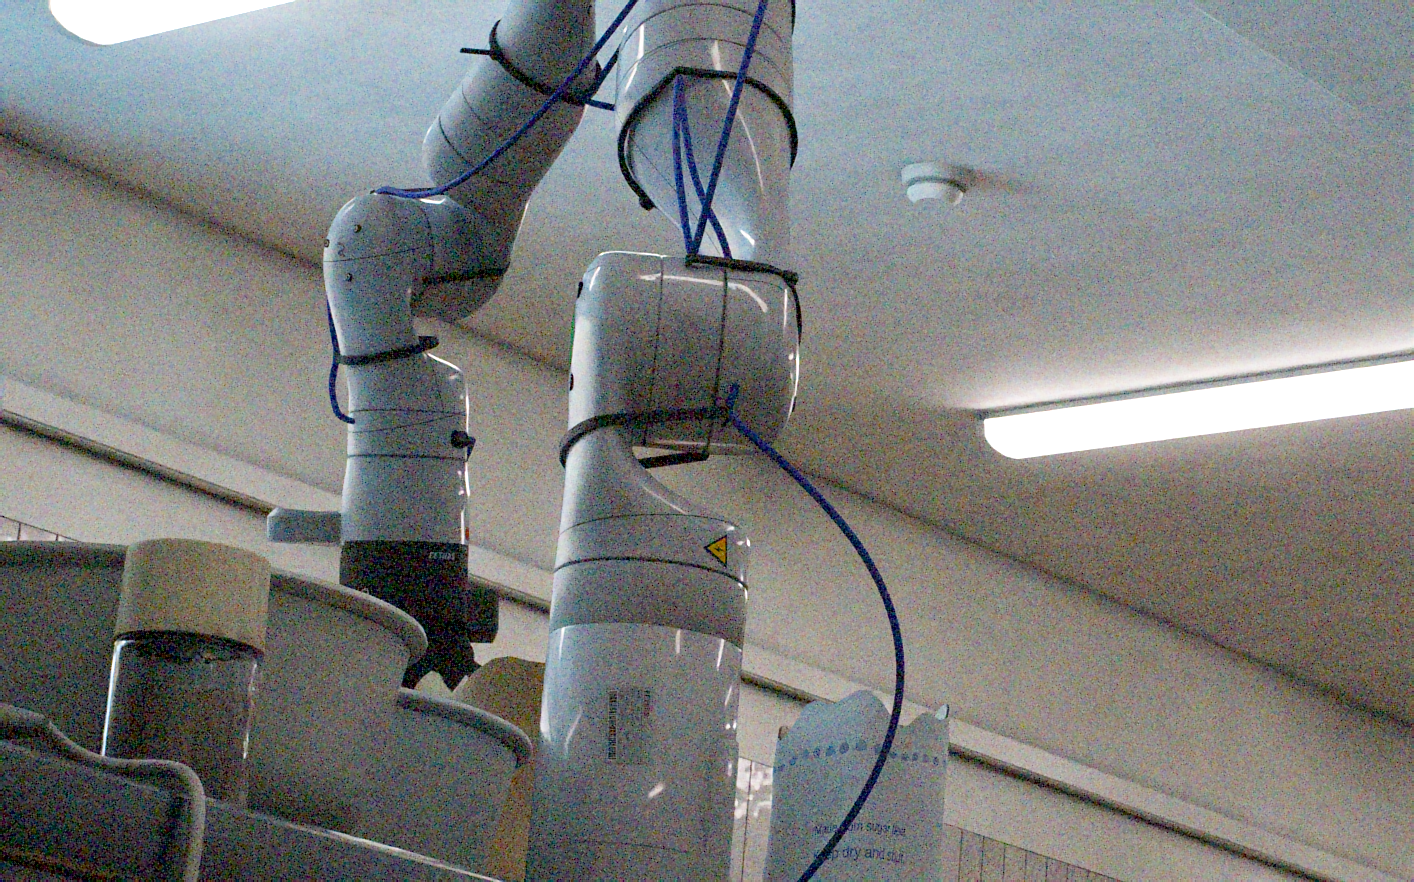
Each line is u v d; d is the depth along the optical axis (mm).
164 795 1524
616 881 1874
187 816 1533
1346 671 9567
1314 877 9634
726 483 8020
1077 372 7445
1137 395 7529
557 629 1928
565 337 7454
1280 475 8007
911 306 7138
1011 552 8721
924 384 7582
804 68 6075
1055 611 8892
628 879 1875
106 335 6750
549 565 7578
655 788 1887
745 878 7947
